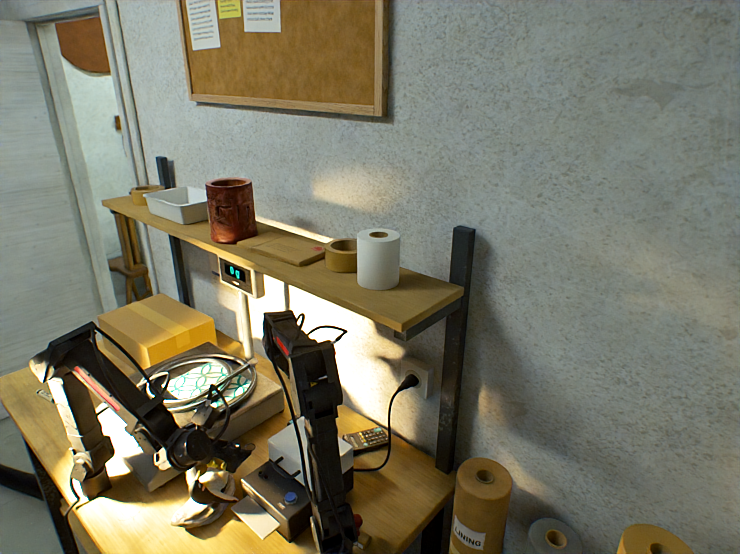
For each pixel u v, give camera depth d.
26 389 1.514
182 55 1.513
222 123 1.477
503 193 0.928
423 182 1.045
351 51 1.052
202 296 1.911
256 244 1.193
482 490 0.949
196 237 1.281
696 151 0.706
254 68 1.281
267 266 1.095
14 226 2.477
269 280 1.558
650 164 0.750
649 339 0.828
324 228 1.305
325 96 1.141
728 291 0.731
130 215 1.508
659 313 0.805
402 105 1.023
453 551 1.037
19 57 2.308
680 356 0.803
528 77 0.834
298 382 0.876
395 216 1.126
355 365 1.390
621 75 0.741
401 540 1.036
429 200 1.048
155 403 0.995
